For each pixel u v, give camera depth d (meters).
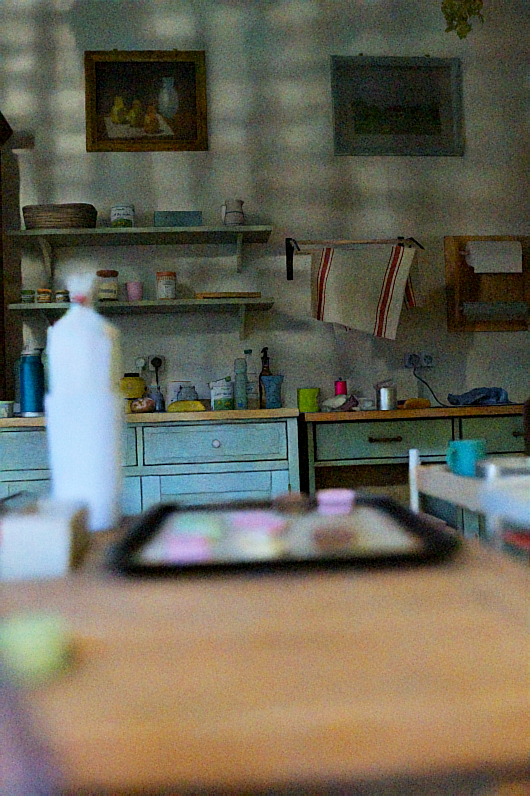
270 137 3.311
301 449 3.006
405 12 3.378
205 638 0.448
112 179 3.245
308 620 0.480
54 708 0.344
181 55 3.253
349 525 0.836
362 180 3.345
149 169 3.261
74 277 0.917
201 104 3.255
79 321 0.912
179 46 3.282
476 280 3.369
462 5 2.843
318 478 3.270
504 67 3.416
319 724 0.328
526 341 3.400
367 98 3.347
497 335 3.388
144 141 3.242
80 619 0.500
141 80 3.255
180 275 3.264
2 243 3.169
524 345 3.398
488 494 0.805
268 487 2.700
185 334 3.262
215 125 3.290
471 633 0.438
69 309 3.042
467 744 0.331
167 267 3.260
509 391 3.388
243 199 3.295
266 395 2.750
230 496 2.696
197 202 3.277
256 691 0.359
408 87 3.365
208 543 0.751
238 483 2.691
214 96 3.292
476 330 3.365
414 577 0.590
